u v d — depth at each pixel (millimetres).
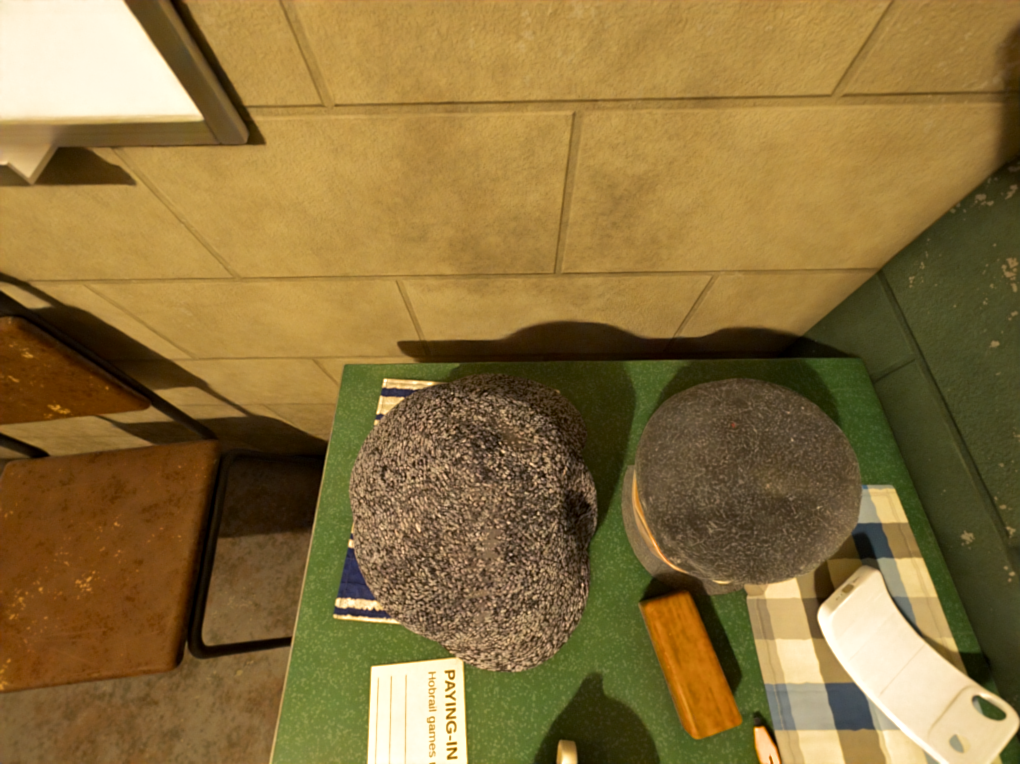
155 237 453
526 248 471
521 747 373
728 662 397
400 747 373
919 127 346
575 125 343
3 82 299
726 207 420
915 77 311
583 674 395
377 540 312
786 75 310
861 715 378
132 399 652
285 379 780
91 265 493
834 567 429
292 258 484
